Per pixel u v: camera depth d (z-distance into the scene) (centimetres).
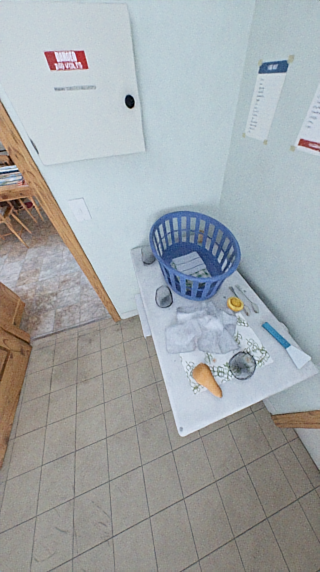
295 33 51.4
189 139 82.6
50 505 98.7
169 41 59.8
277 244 78.0
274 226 77.0
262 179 76.4
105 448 113.2
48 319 177.3
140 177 87.5
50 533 92.5
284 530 90.3
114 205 93.2
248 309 79.6
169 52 61.6
